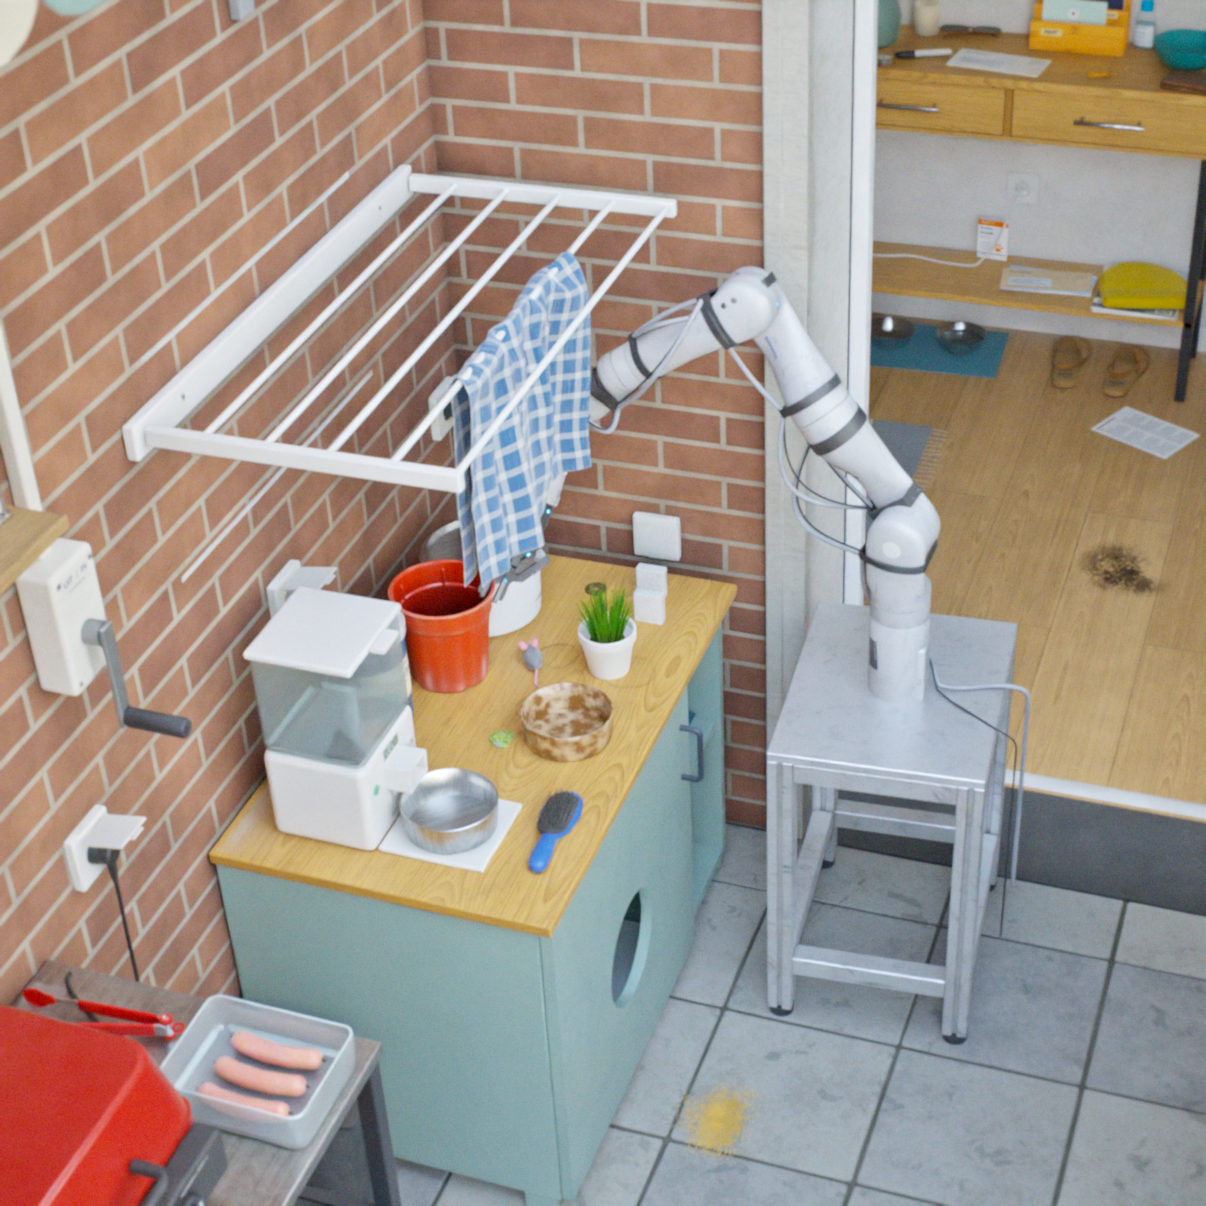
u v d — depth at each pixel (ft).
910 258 17.677
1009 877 12.413
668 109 10.448
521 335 9.253
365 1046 8.168
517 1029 9.832
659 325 10.121
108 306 8.340
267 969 10.240
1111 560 15.083
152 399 8.740
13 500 7.929
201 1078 8.070
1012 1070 11.186
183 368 8.968
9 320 7.727
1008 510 15.699
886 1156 10.739
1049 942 11.947
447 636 10.535
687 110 10.415
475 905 9.472
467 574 9.394
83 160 8.010
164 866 9.499
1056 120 15.933
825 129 10.549
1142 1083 11.040
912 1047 11.352
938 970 11.177
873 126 11.112
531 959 9.527
